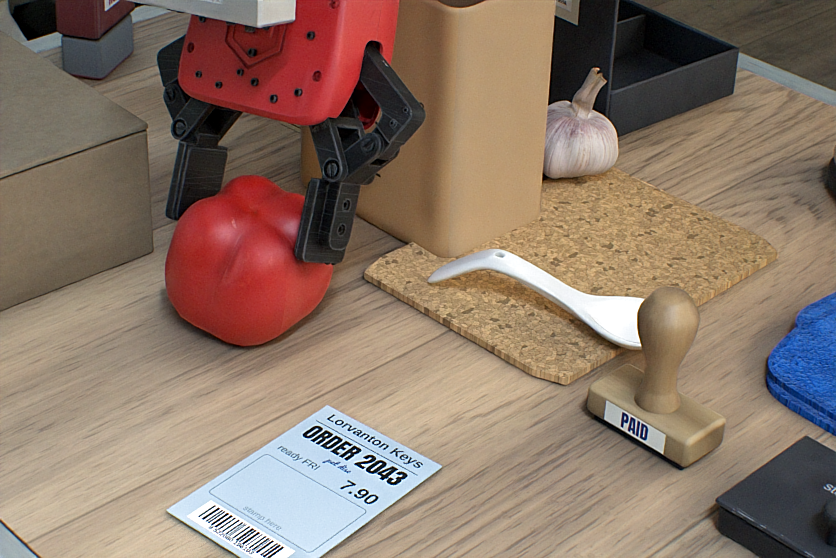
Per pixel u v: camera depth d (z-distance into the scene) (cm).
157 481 72.9
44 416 76.8
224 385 79.4
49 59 111.4
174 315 84.6
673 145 103.0
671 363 73.8
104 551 68.8
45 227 84.0
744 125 105.9
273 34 77.6
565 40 102.5
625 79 110.4
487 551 69.7
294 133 102.8
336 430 76.3
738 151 102.6
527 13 85.6
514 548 69.9
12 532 69.8
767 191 98.2
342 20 75.7
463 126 85.5
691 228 93.1
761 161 101.6
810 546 67.7
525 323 84.1
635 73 111.3
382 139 76.6
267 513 71.0
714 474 74.6
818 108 108.6
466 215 88.7
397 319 84.9
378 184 91.5
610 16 98.7
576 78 102.9
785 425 78.0
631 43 113.8
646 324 72.9
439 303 85.5
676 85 105.3
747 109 108.0
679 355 73.5
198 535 69.9
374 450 75.1
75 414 77.0
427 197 88.6
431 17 83.3
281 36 77.2
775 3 344.4
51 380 79.3
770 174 100.1
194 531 70.1
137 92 107.3
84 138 84.1
